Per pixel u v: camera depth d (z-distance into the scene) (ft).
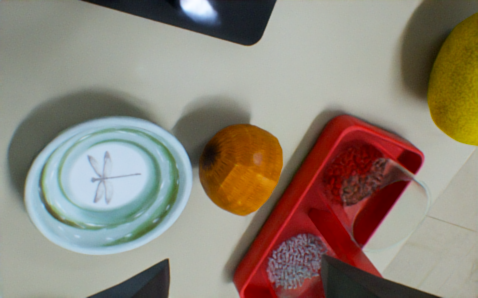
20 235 1.098
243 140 1.020
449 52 1.114
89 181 1.057
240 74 1.082
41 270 1.161
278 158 1.033
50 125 0.999
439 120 1.163
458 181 5.323
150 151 1.064
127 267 1.240
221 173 1.012
